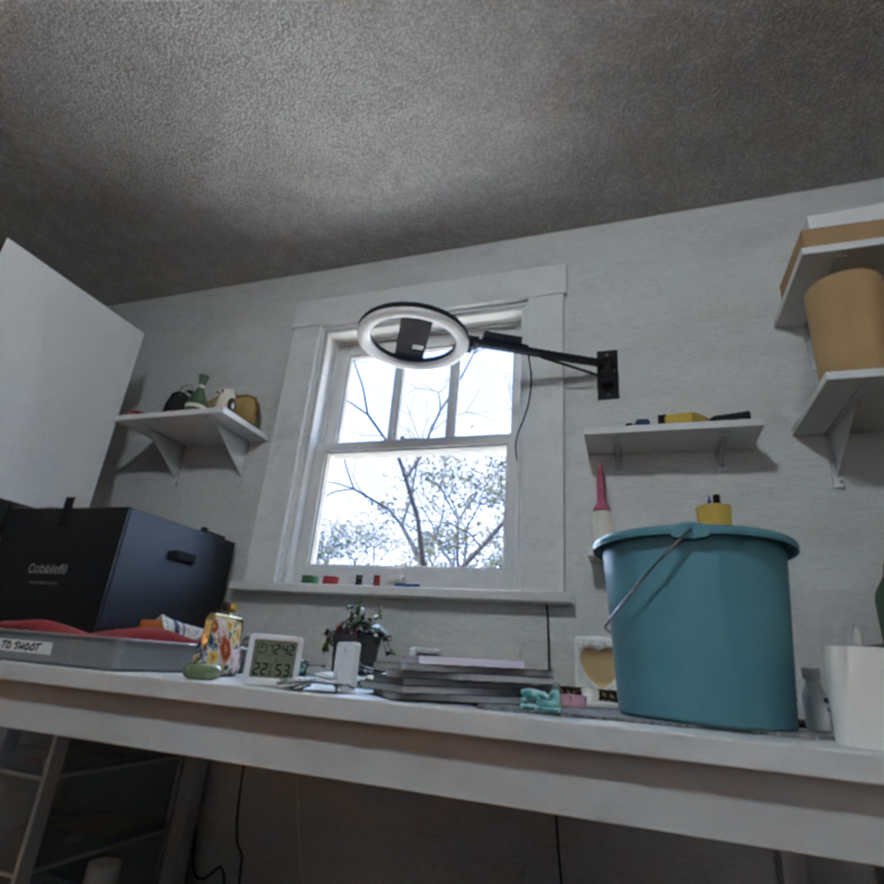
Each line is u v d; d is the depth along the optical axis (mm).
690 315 1613
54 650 912
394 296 1963
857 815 547
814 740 639
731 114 1445
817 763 552
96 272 2274
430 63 1381
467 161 1640
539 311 1756
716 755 580
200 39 1368
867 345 1155
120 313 2451
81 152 1715
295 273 2184
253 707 756
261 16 1308
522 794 641
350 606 1409
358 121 1545
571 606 1419
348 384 2059
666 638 712
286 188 1787
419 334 1505
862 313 1182
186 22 1333
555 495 1520
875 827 540
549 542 1477
